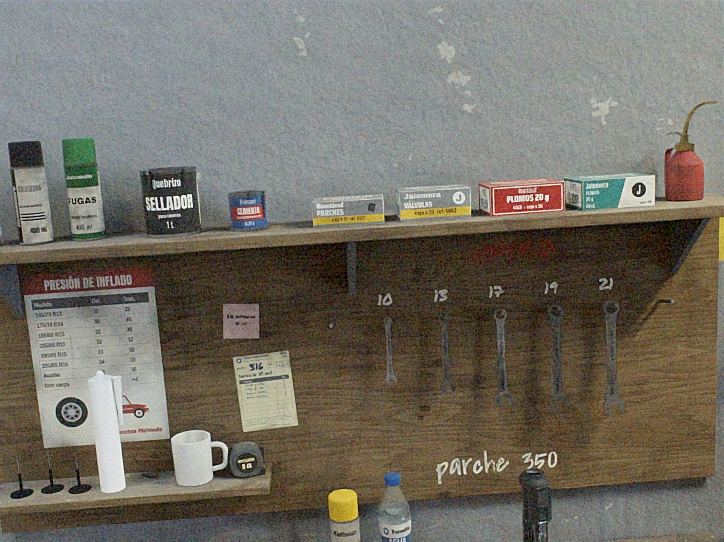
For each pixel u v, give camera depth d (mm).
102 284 1834
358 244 1850
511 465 1960
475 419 1935
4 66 1766
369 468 1942
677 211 1693
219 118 1808
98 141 1803
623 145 1865
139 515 1932
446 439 1940
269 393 1897
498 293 1886
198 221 1729
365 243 1850
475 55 1814
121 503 1790
